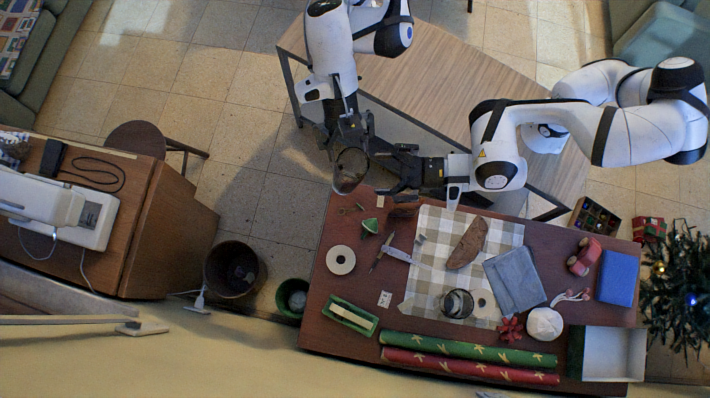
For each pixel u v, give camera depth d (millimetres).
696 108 612
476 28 2225
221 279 1737
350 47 738
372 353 1032
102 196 1061
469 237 1105
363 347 1035
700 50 1709
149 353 613
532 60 2186
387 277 1084
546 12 2285
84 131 1990
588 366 1029
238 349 870
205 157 1953
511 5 2284
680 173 2045
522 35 2228
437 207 1137
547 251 1116
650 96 654
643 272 1891
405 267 1093
